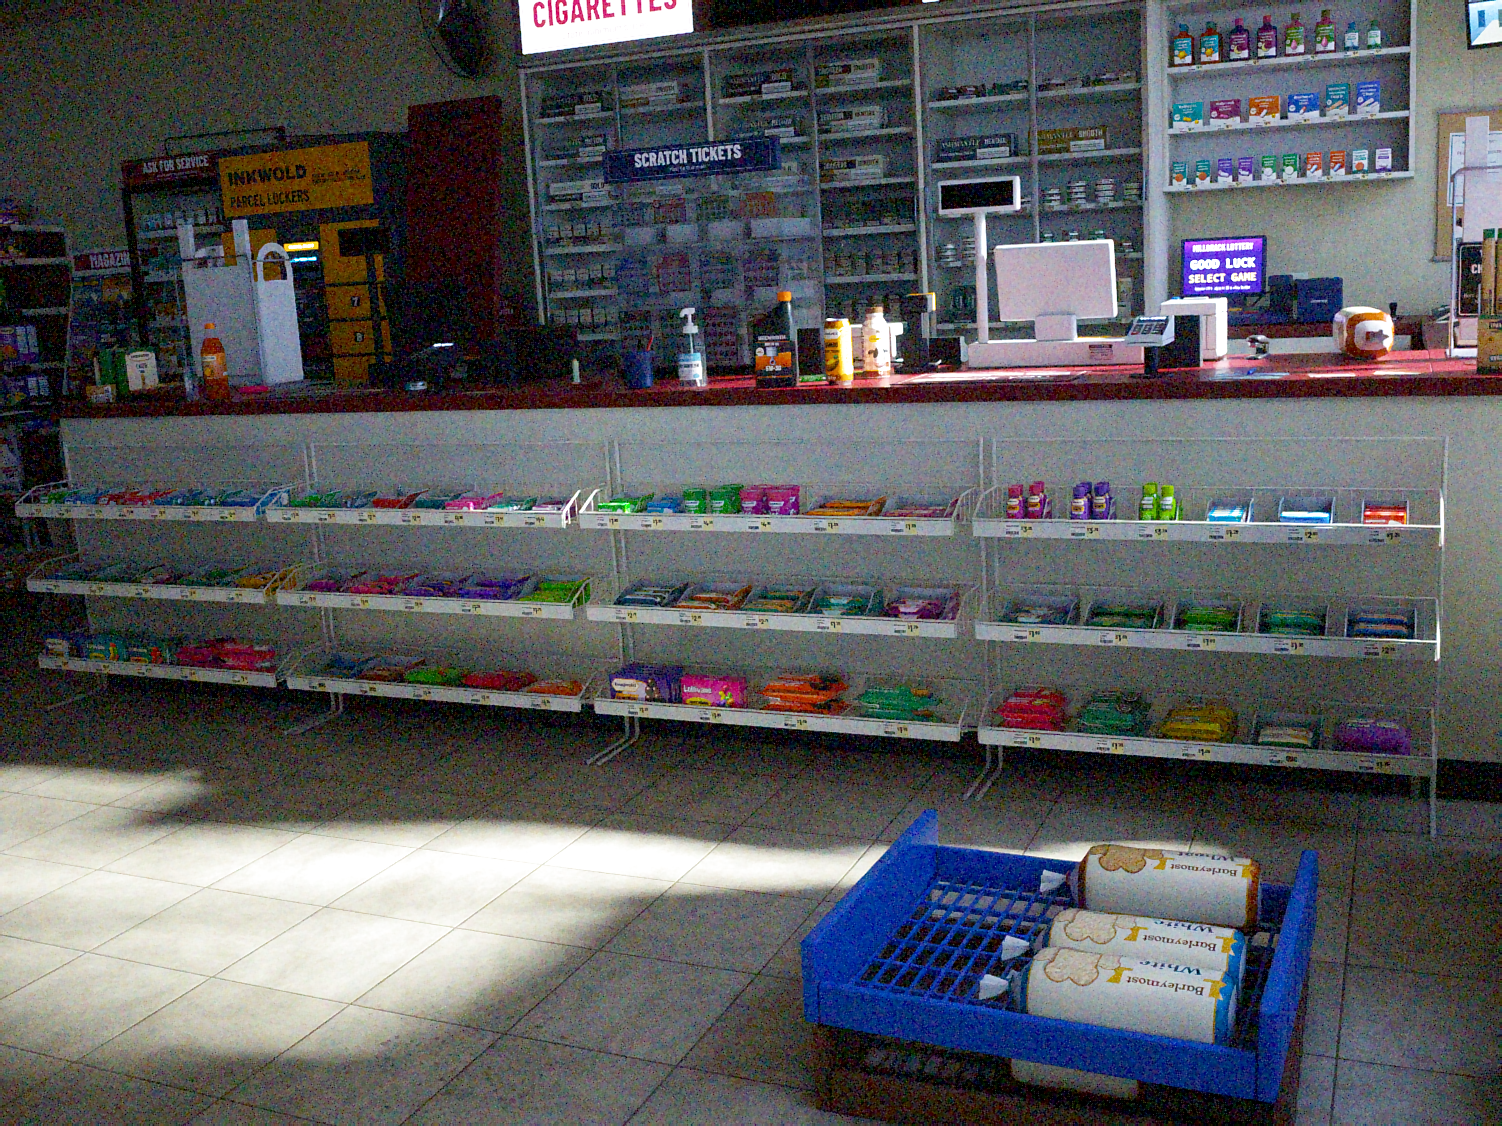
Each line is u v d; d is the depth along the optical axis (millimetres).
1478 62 4995
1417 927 2592
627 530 3823
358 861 3185
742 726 3838
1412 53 4853
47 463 8023
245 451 4283
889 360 3949
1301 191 5307
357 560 4197
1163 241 5302
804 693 3463
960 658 3528
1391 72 5103
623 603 3710
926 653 3560
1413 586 3088
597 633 3923
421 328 4557
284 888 3060
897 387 3435
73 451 4564
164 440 4402
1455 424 2993
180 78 7219
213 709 4427
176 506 4107
